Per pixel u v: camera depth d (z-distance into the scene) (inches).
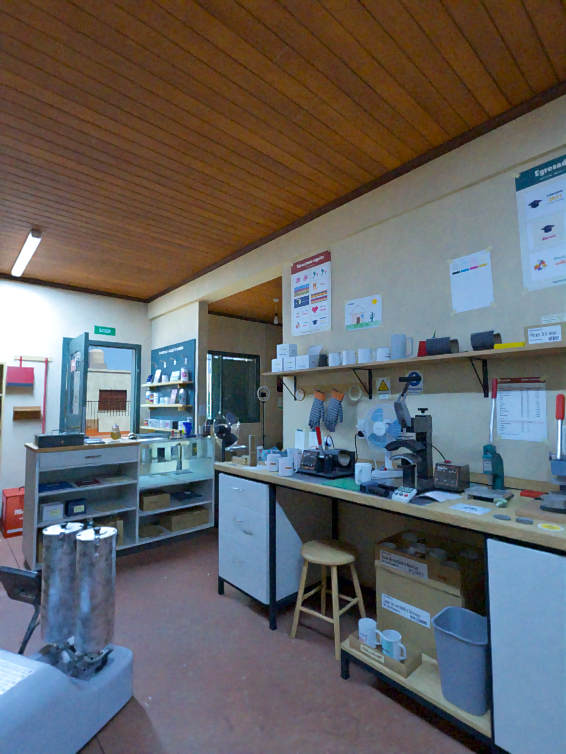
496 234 75.07
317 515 96.22
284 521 88.77
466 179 78.86
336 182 96.71
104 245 133.97
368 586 93.16
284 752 53.52
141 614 89.49
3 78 64.61
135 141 80.91
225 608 92.07
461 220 80.45
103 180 95.13
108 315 189.93
